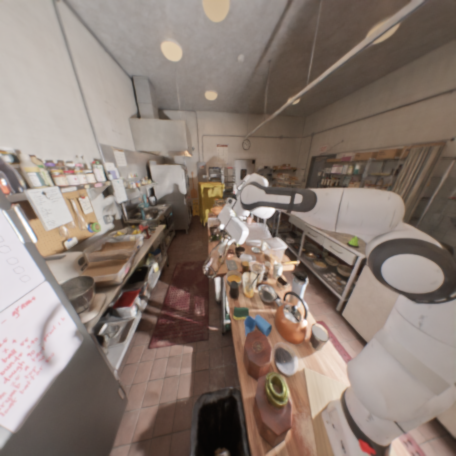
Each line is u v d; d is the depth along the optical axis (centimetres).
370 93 315.9
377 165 309.4
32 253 51.9
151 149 305.3
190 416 109.4
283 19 179.8
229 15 174.9
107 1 159.7
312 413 52.3
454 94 210.2
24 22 121.9
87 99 184.0
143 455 94.6
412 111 253.5
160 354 145.9
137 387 124.0
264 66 263.1
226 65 260.2
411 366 28.7
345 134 376.7
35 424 50.3
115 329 144.3
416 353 28.5
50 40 142.2
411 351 29.1
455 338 24.5
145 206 218.6
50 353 55.7
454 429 97.5
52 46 143.9
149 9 167.9
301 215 38.3
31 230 51.3
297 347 72.8
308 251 259.4
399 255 24.6
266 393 48.3
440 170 226.2
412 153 212.1
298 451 46.1
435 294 22.7
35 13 130.3
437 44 217.3
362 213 30.4
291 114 501.1
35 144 125.5
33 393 50.0
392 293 127.5
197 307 193.4
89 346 73.4
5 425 43.1
